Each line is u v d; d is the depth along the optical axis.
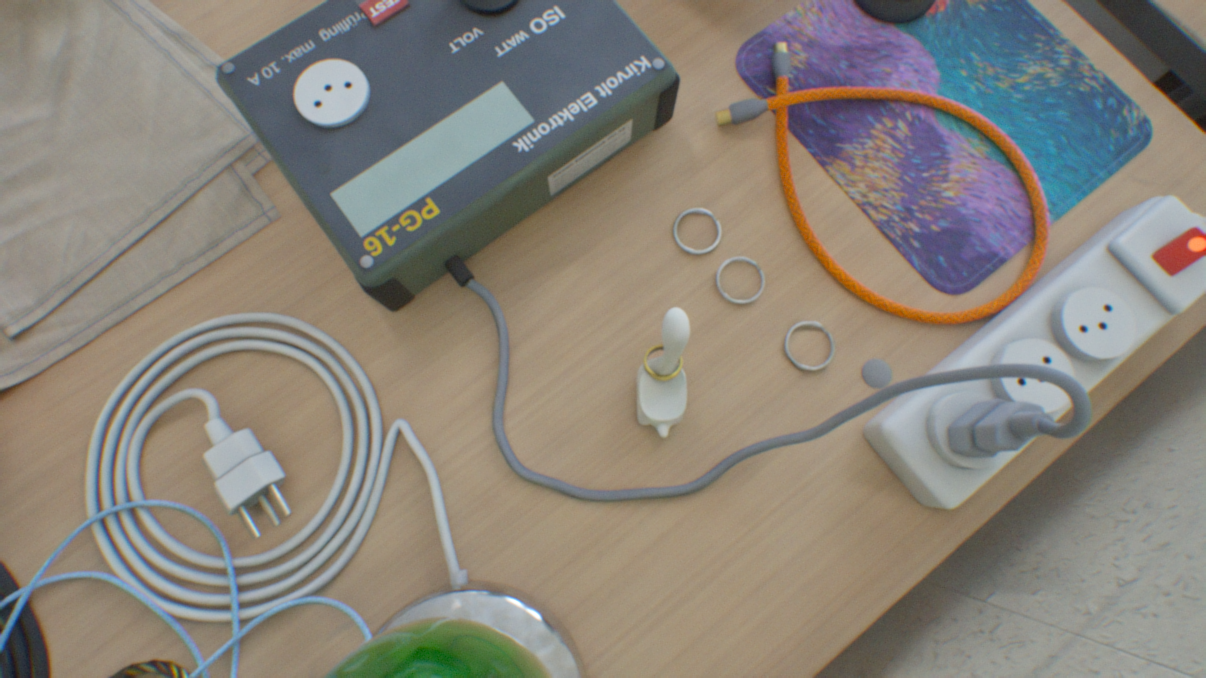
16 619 0.323
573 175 0.359
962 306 0.368
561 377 0.357
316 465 0.345
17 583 0.329
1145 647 0.266
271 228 0.375
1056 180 0.386
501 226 0.354
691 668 0.323
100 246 0.367
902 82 0.400
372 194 0.318
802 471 0.346
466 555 0.335
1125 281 0.339
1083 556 0.345
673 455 0.347
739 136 0.392
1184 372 0.444
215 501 0.340
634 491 0.337
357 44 0.338
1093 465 0.419
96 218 0.371
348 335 0.361
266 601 0.329
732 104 0.383
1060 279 0.341
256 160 0.384
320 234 0.375
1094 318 0.325
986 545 0.423
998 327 0.337
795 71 0.401
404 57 0.336
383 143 0.325
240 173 0.381
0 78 0.391
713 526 0.339
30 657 0.321
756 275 0.371
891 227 0.378
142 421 0.342
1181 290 0.331
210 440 0.335
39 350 0.355
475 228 0.334
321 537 0.331
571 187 0.383
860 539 0.338
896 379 0.358
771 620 0.329
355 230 0.314
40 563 0.332
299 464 0.345
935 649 0.363
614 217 0.379
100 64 0.394
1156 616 0.277
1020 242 0.376
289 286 0.367
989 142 0.391
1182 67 0.427
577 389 0.355
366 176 0.320
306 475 0.343
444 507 0.334
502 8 0.340
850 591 0.332
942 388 0.325
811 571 0.334
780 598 0.331
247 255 0.371
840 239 0.377
